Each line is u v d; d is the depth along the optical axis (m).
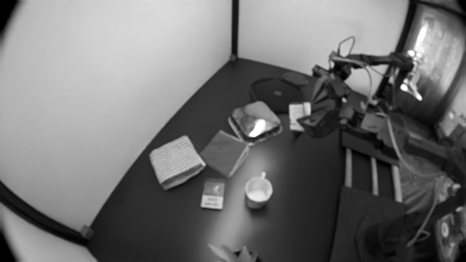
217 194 0.566
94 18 0.293
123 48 0.438
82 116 0.372
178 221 0.508
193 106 0.889
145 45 0.522
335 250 0.413
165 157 0.599
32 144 0.218
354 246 0.411
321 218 0.517
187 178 0.607
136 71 0.531
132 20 0.420
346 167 0.646
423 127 2.205
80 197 0.398
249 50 1.224
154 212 0.520
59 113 0.292
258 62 1.249
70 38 0.253
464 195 0.115
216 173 0.639
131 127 0.593
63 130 0.315
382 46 0.761
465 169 0.110
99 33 0.332
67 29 0.232
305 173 0.642
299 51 1.075
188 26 0.698
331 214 0.523
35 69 0.186
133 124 0.600
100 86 0.408
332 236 0.468
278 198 0.575
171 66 0.705
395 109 2.501
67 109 0.316
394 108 2.520
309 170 0.650
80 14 0.246
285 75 1.116
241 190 0.596
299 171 0.648
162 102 0.732
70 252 0.260
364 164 0.661
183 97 0.880
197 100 0.923
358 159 0.681
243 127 0.739
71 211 0.357
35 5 0.105
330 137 0.768
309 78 1.129
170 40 0.632
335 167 0.657
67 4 0.194
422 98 2.049
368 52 0.842
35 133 0.225
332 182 0.610
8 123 0.135
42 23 0.154
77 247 0.324
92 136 0.425
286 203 0.562
